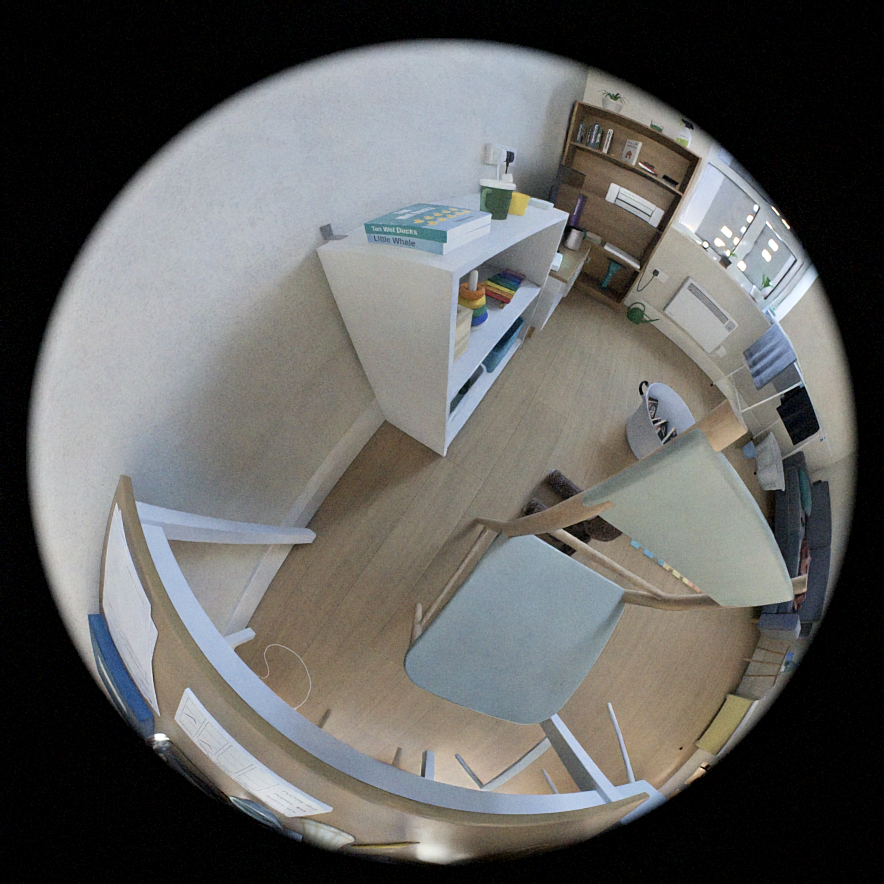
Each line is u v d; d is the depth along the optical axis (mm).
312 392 549
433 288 269
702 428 77
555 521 235
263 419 442
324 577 761
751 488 847
